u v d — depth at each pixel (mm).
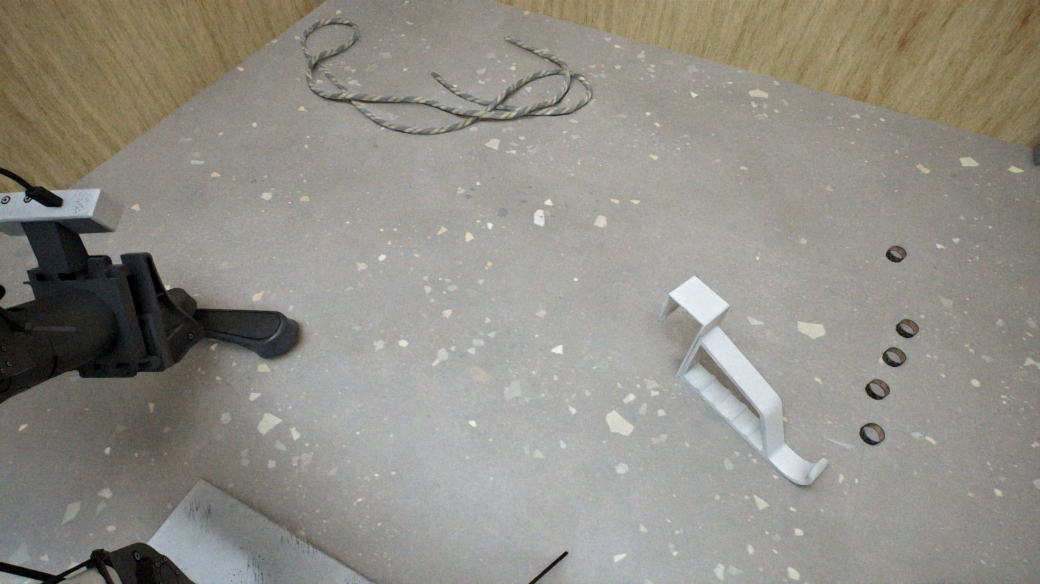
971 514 491
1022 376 569
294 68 868
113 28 691
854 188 724
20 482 501
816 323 604
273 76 855
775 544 475
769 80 858
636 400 551
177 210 693
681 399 552
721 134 784
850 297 624
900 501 497
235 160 746
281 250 658
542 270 643
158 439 525
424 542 475
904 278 640
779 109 817
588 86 832
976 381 565
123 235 669
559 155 756
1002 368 574
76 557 466
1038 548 475
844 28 767
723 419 540
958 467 515
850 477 509
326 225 681
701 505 494
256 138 772
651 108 816
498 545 474
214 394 552
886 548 474
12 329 339
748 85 850
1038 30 673
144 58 739
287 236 670
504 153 758
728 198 712
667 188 721
